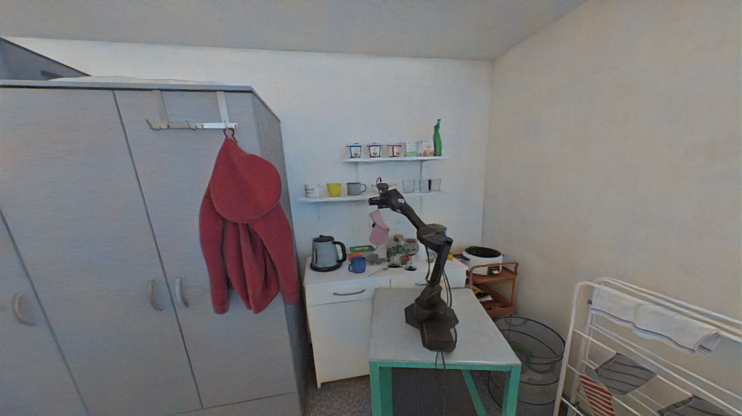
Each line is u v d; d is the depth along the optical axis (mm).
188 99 779
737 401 696
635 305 749
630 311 763
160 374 976
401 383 1101
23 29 1044
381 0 931
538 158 1256
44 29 1048
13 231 777
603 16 922
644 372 745
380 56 1387
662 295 773
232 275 809
